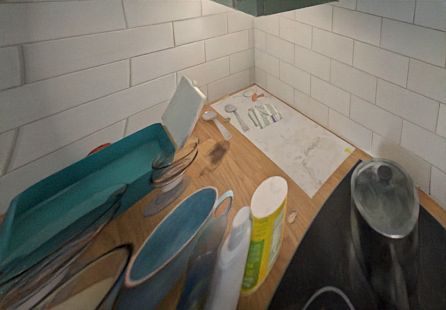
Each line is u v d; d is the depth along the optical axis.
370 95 0.813
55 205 0.798
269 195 0.597
